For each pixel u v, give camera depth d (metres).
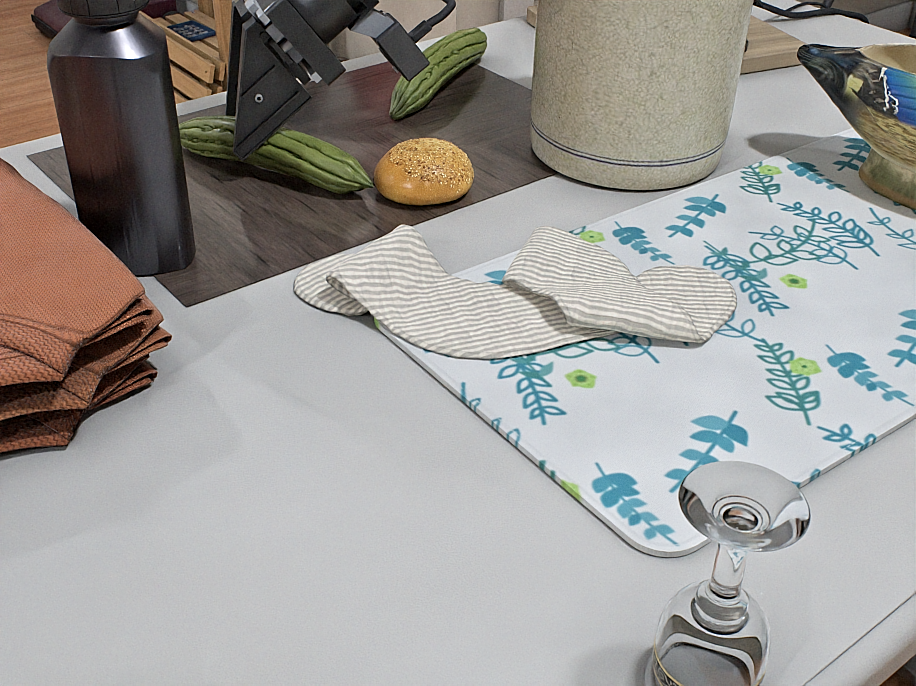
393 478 0.574
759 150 0.916
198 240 0.772
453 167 0.812
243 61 0.788
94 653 0.478
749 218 0.808
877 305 0.713
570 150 0.846
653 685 0.470
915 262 0.760
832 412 0.620
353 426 0.609
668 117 0.809
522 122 0.951
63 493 0.560
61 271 0.628
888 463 0.592
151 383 0.638
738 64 0.827
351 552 0.530
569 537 0.541
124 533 0.538
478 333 0.671
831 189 0.849
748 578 0.521
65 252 0.641
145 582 0.512
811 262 0.757
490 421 0.610
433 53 0.983
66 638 0.484
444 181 0.806
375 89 1.006
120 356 0.607
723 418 0.613
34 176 0.852
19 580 0.512
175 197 0.710
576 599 0.509
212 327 0.686
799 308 0.708
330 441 0.598
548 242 0.744
